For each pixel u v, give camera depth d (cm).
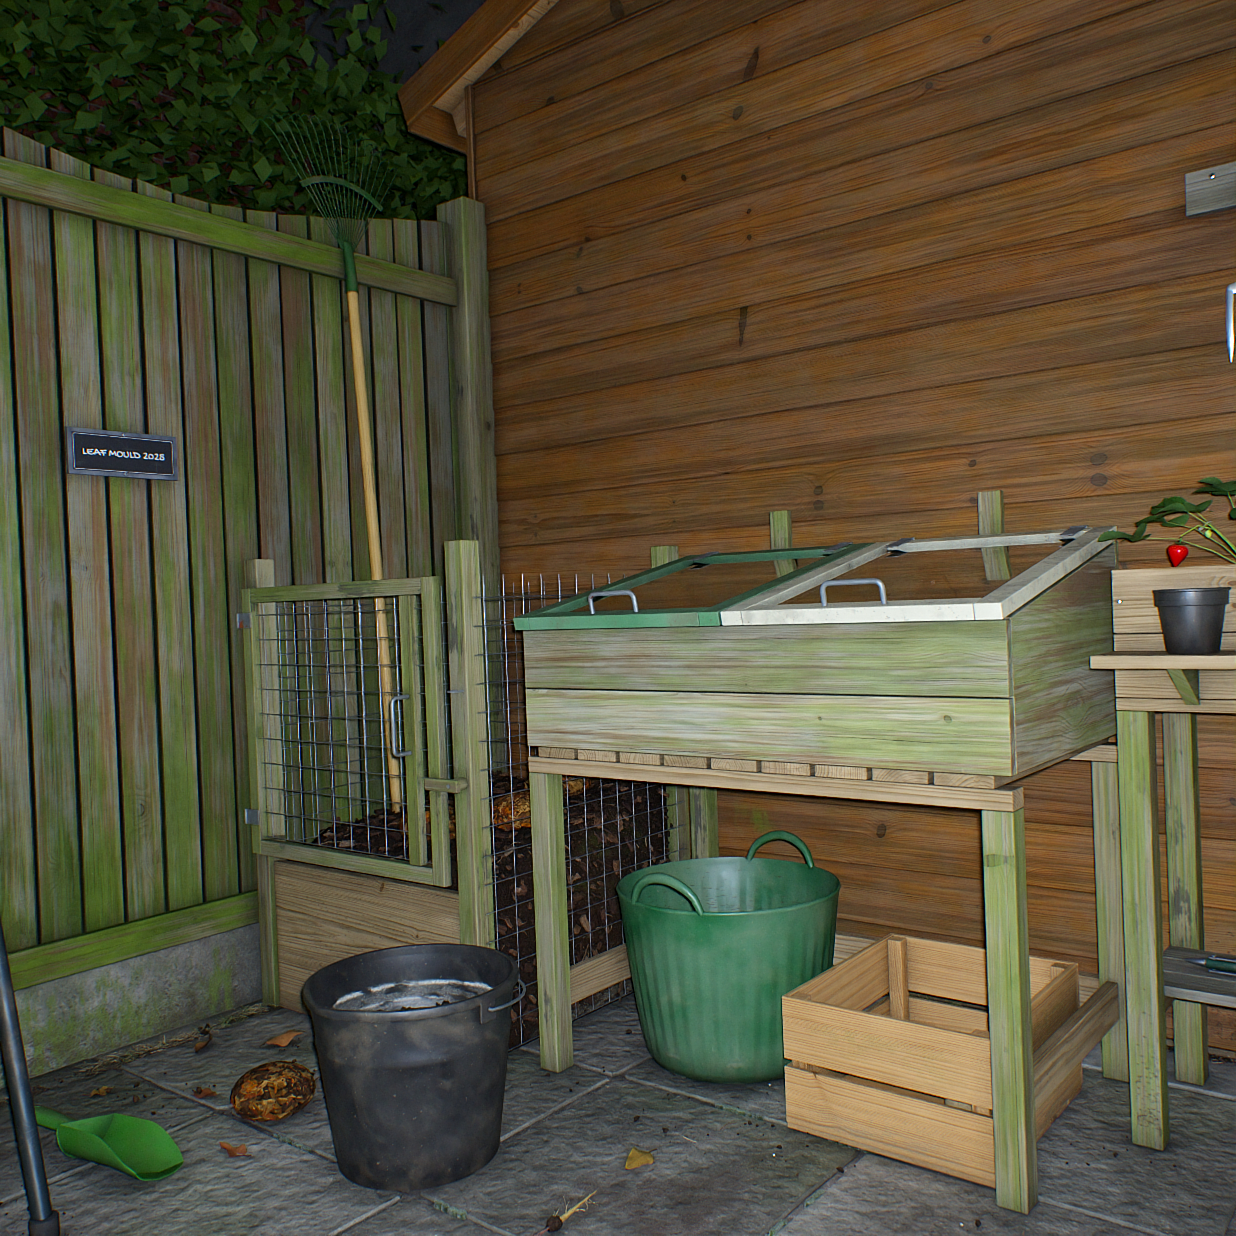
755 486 245.4
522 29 280.4
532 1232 146.6
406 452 275.8
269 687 234.6
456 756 198.0
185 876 228.2
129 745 219.8
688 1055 188.8
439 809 197.7
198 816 230.7
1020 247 209.0
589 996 221.0
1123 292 198.3
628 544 267.5
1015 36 207.8
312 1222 151.2
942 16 216.5
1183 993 163.1
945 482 219.0
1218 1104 175.3
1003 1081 147.2
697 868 220.6
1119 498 199.8
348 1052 157.0
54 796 208.5
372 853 211.3
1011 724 145.5
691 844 259.4
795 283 237.4
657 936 188.4
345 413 262.6
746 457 246.3
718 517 251.2
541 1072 196.6
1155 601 151.4
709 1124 174.8
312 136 435.8
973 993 191.8
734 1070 186.6
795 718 164.2
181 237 228.4
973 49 212.6
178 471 228.9
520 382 286.8
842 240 230.8
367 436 257.1
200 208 234.2
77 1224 153.3
